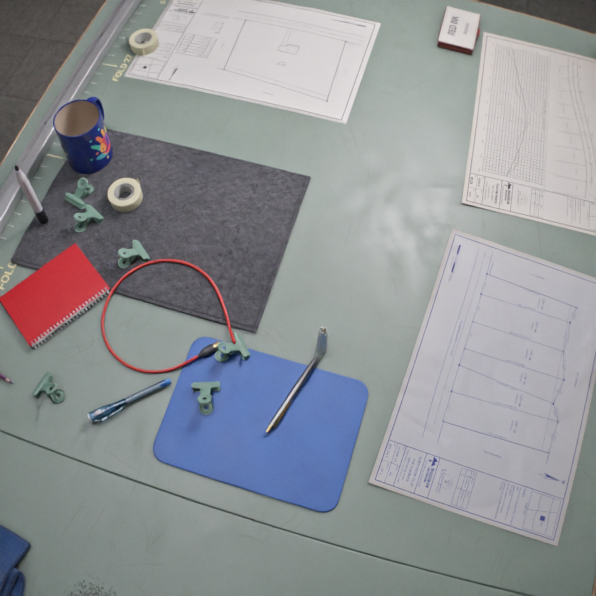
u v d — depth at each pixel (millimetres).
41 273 1084
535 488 943
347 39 1329
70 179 1173
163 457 963
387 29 1344
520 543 910
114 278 1087
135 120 1236
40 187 1171
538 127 1234
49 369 1023
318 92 1264
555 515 925
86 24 2625
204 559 903
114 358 1032
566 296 1079
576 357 1033
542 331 1052
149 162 1188
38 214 1107
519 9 2677
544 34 1350
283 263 1104
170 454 965
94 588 882
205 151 1198
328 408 996
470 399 1004
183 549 909
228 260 1102
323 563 902
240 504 937
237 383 1013
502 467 958
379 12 1367
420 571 896
